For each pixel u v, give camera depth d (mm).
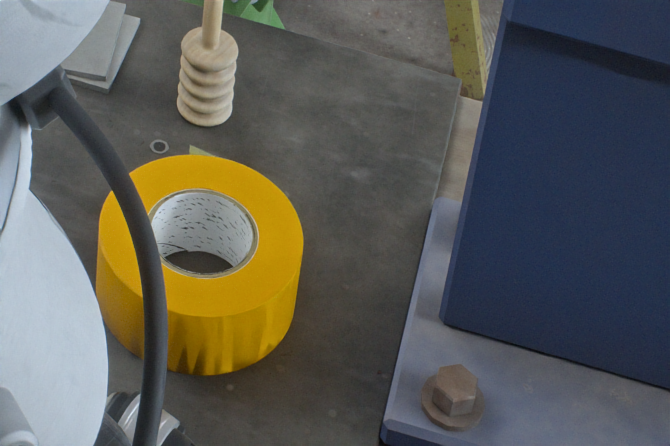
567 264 548
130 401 516
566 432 552
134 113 636
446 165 645
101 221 563
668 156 517
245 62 664
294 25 2171
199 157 590
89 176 611
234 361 557
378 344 576
